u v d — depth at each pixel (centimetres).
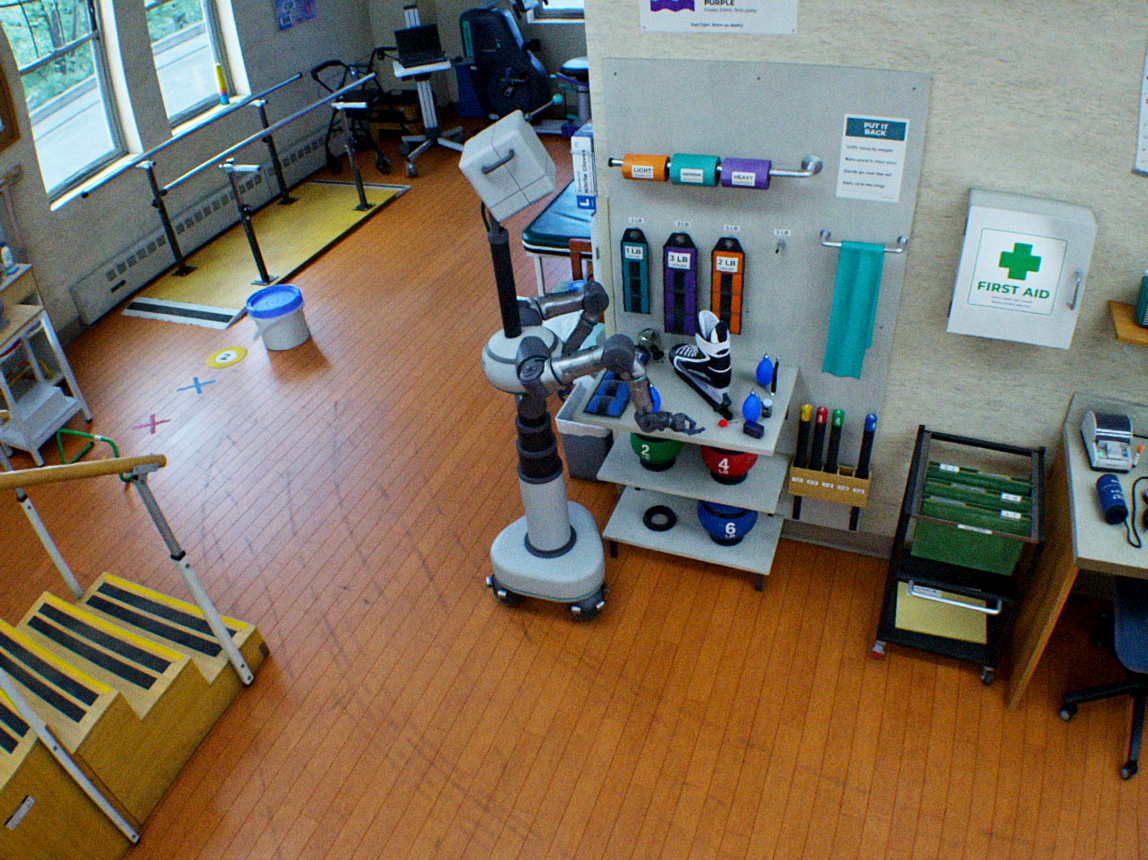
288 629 301.2
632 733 257.5
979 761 238.0
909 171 219.0
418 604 305.9
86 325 505.9
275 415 410.4
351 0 688.4
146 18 487.2
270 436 396.7
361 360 445.1
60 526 355.6
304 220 597.0
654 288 270.4
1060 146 200.1
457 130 701.3
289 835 237.4
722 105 226.8
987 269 215.6
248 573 325.3
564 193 475.7
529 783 246.9
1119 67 178.0
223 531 345.8
